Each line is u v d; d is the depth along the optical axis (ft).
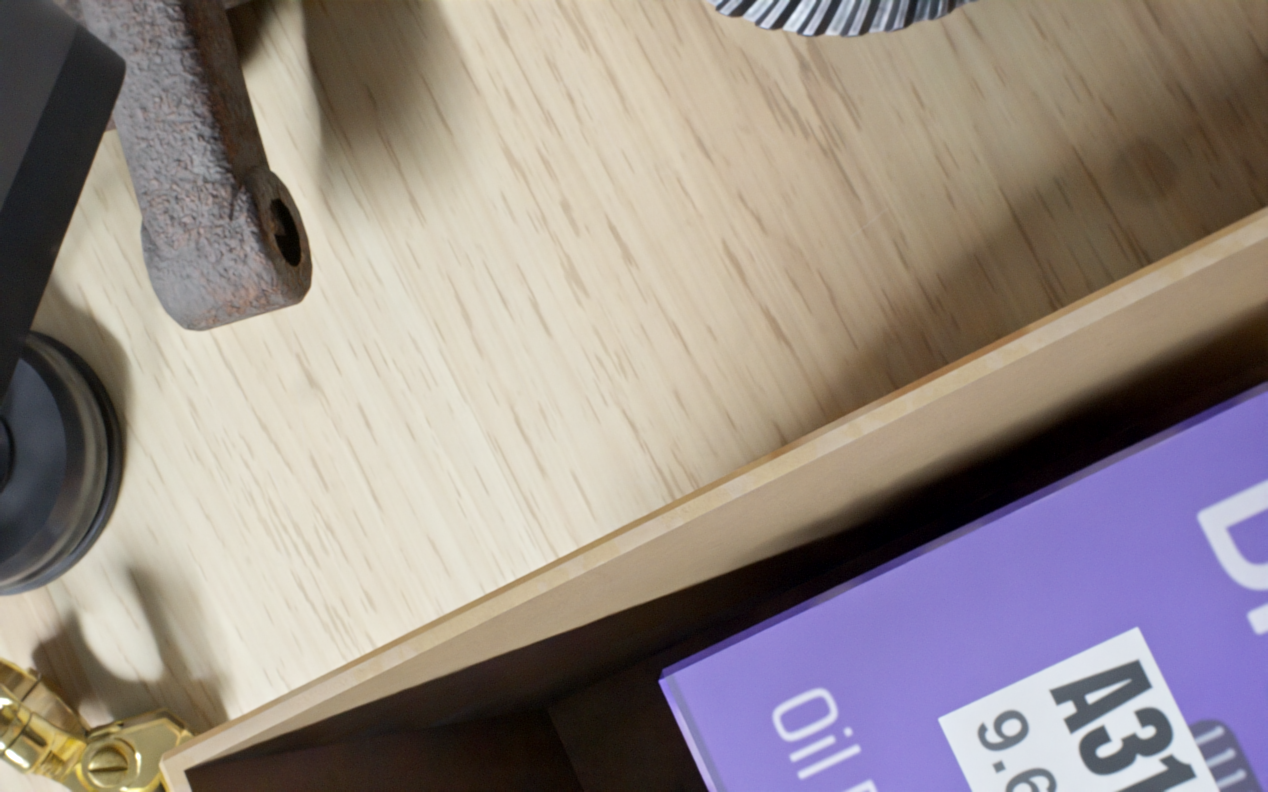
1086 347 0.875
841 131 1.376
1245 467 0.937
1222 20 1.320
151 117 1.304
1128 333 0.890
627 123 1.412
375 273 1.451
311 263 1.363
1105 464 0.953
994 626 0.960
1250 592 0.934
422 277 1.442
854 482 0.966
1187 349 1.042
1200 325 0.973
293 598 1.452
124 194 1.501
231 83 1.336
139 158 1.308
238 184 1.305
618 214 1.410
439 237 1.441
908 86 1.367
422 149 1.447
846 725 0.974
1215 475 0.940
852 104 1.375
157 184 1.306
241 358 1.472
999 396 0.902
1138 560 0.946
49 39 0.182
